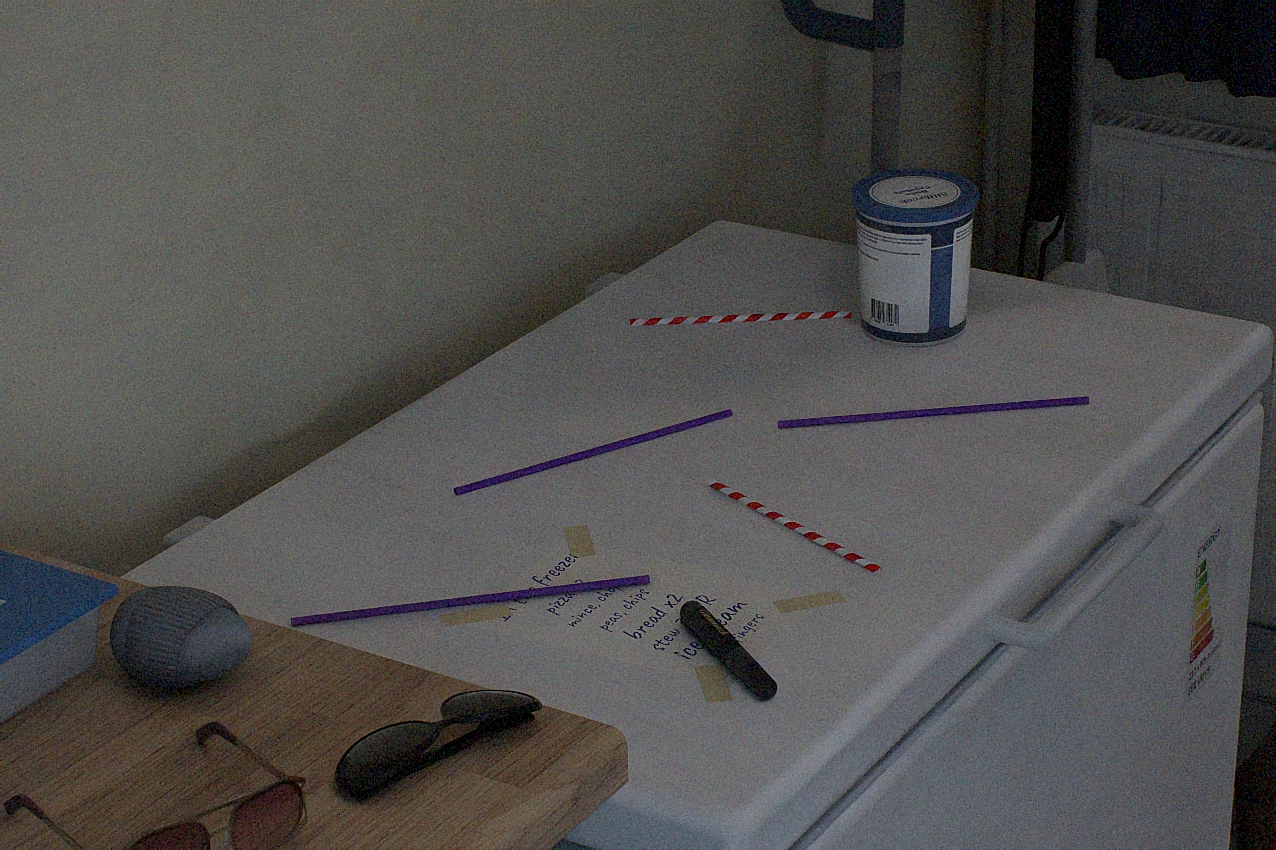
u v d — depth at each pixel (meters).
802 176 3.089
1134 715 2.351
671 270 2.603
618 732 1.725
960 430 2.263
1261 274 3.244
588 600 2.007
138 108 2.126
